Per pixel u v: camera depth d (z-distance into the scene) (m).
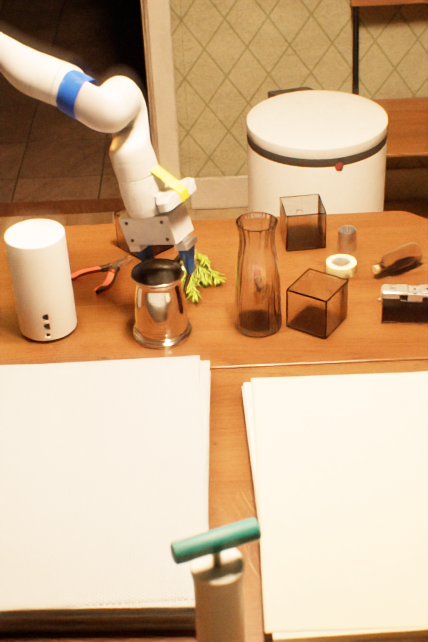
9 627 1.374
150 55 3.470
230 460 1.628
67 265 1.846
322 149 2.601
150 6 3.377
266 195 2.738
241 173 3.728
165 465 1.554
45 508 1.494
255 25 3.434
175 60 3.494
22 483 1.536
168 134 3.622
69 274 1.861
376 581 1.391
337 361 1.816
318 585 1.389
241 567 1.172
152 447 1.587
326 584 1.390
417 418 1.645
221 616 1.186
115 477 1.538
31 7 5.573
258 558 1.468
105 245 2.153
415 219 2.187
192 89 3.551
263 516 1.492
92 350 1.868
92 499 1.504
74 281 2.049
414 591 1.375
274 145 2.638
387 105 3.352
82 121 1.725
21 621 1.367
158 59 3.474
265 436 1.626
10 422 1.646
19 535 1.454
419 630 1.328
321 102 2.786
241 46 3.472
